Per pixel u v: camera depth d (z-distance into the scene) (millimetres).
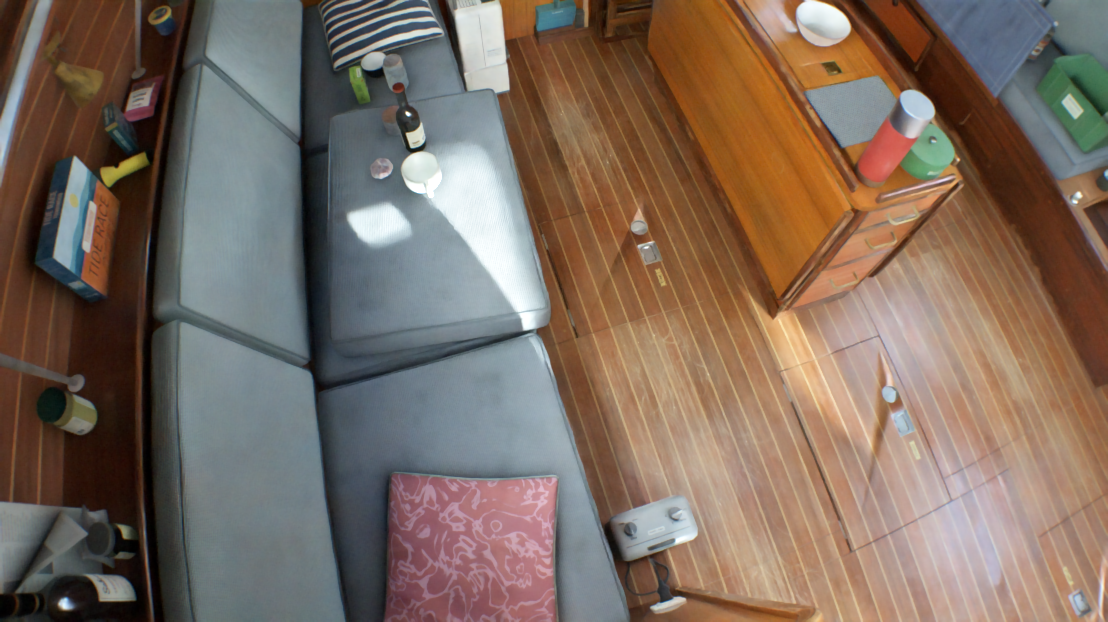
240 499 1028
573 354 1923
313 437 1329
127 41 1395
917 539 1651
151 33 1487
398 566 1197
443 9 2267
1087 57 1788
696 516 1709
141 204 1230
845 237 1455
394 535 1225
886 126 1181
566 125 2309
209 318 1131
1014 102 1927
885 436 1794
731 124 1758
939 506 1690
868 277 2032
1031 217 1994
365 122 1616
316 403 1398
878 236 1519
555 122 2315
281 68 1705
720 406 1847
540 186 2189
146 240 1134
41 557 731
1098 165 1811
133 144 1279
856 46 1533
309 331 1473
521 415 1395
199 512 924
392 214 1492
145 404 1005
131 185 1254
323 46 1914
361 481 1331
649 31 2150
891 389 1873
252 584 972
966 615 1537
